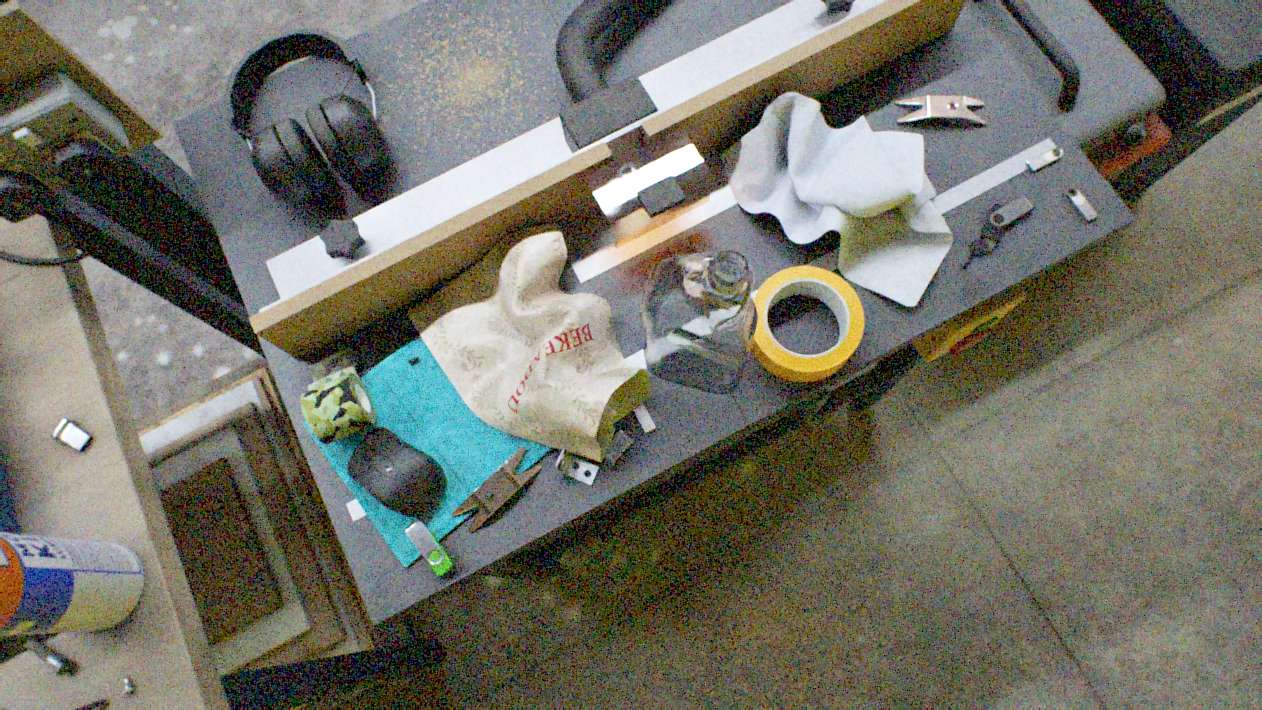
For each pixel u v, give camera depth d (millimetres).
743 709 1530
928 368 1691
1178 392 1638
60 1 2146
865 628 1555
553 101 895
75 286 887
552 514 765
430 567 747
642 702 1547
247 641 1411
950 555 1581
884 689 1522
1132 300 1700
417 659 1424
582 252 840
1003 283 797
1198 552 1550
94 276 1900
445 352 807
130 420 858
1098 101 1220
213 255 994
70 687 752
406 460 747
